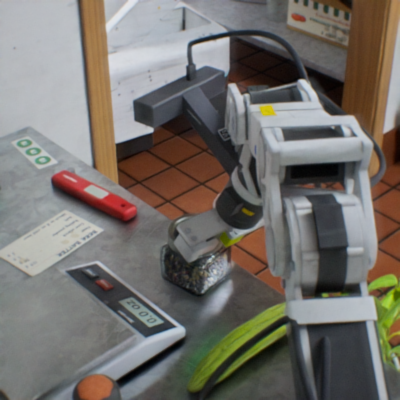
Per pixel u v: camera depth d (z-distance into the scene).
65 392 0.826
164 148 2.952
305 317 0.600
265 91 0.791
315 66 2.922
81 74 1.733
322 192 0.691
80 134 1.804
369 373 0.592
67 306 0.911
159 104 0.858
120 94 2.686
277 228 0.617
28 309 0.907
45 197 1.176
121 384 0.881
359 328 0.604
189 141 2.994
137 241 1.089
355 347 0.599
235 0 3.419
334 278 0.610
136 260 1.056
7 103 1.634
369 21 2.492
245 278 1.025
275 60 3.556
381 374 0.592
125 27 2.761
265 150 0.634
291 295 0.626
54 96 1.708
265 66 3.507
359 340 0.601
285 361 0.907
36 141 1.307
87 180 1.183
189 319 0.964
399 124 2.784
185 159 2.892
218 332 0.946
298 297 0.611
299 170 0.667
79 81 1.738
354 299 0.611
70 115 1.761
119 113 2.721
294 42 3.061
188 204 2.661
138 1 2.738
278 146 0.612
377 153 0.784
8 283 1.020
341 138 0.623
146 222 1.124
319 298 0.612
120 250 1.073
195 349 0.923
